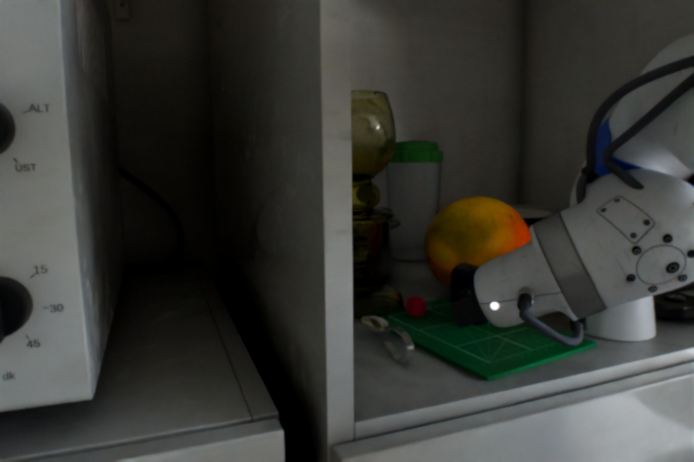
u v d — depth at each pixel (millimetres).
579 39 827
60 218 289
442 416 341
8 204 278
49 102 279
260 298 495
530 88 945
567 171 873
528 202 971
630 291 333
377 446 310
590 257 332
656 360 411
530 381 372
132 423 318
